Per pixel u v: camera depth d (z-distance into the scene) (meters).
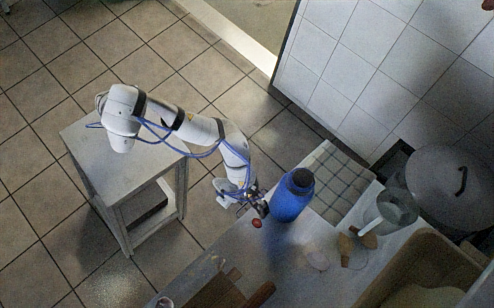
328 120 2.460
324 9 2.009
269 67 2.767
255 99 2.656
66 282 2.186
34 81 2.841
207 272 1.350
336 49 2.093
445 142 1.899
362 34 1.918
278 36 2.893
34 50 2.977
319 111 2.478
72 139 1.692
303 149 2.466
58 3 3.192
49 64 2.905
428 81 1.788
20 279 2.209
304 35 2.214
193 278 1.344
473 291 0.804
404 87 1.905
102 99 1.195
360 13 1.862
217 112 2.627
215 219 2.296
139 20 3.052
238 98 2.667
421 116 1.921
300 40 2.260
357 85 2.122
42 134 2.632
